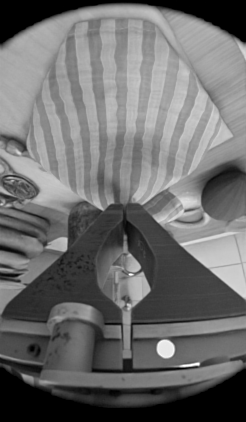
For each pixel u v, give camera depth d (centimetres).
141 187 12.0
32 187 21.9
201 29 8.5
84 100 11.9
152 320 5.3
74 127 13.7
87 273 7.0
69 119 13.2
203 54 9.9
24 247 30.4
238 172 18.7
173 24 8.4
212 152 18.0
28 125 14.8
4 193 24.7
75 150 14.5
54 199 26.5
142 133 13.8
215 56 9.9
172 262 7.4
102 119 13.3
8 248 31.3
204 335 5.0
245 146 17.0
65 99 11.7
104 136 14.2
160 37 8.4
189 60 10.4
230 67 10.5
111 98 11.8
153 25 8.2
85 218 24.5
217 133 13.2
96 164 14.0
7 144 15.2
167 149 14.0
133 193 12.0
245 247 38.3
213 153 18.1
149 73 9.9
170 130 13.5
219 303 5.7
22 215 30.0
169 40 9.1
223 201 19.3
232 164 19.6
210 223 36.3
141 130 13.8
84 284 6.5
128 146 13.3
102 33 8.4
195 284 6.4
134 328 5.2
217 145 17.1
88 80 10.6
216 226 38.0
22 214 30.0
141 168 12.2
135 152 12.9
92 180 13.8
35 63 10.3
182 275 6.8
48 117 12.9
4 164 18.5
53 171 14.6
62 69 9.9
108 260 9.7
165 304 5.8
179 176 13.9
